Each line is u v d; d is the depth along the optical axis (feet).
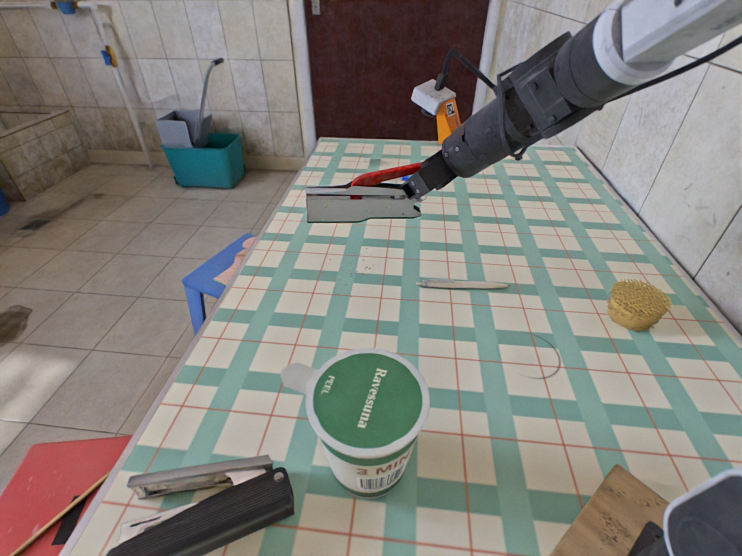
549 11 4.408
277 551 1.017
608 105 2.926
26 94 8.535
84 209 7.528
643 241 2.183
